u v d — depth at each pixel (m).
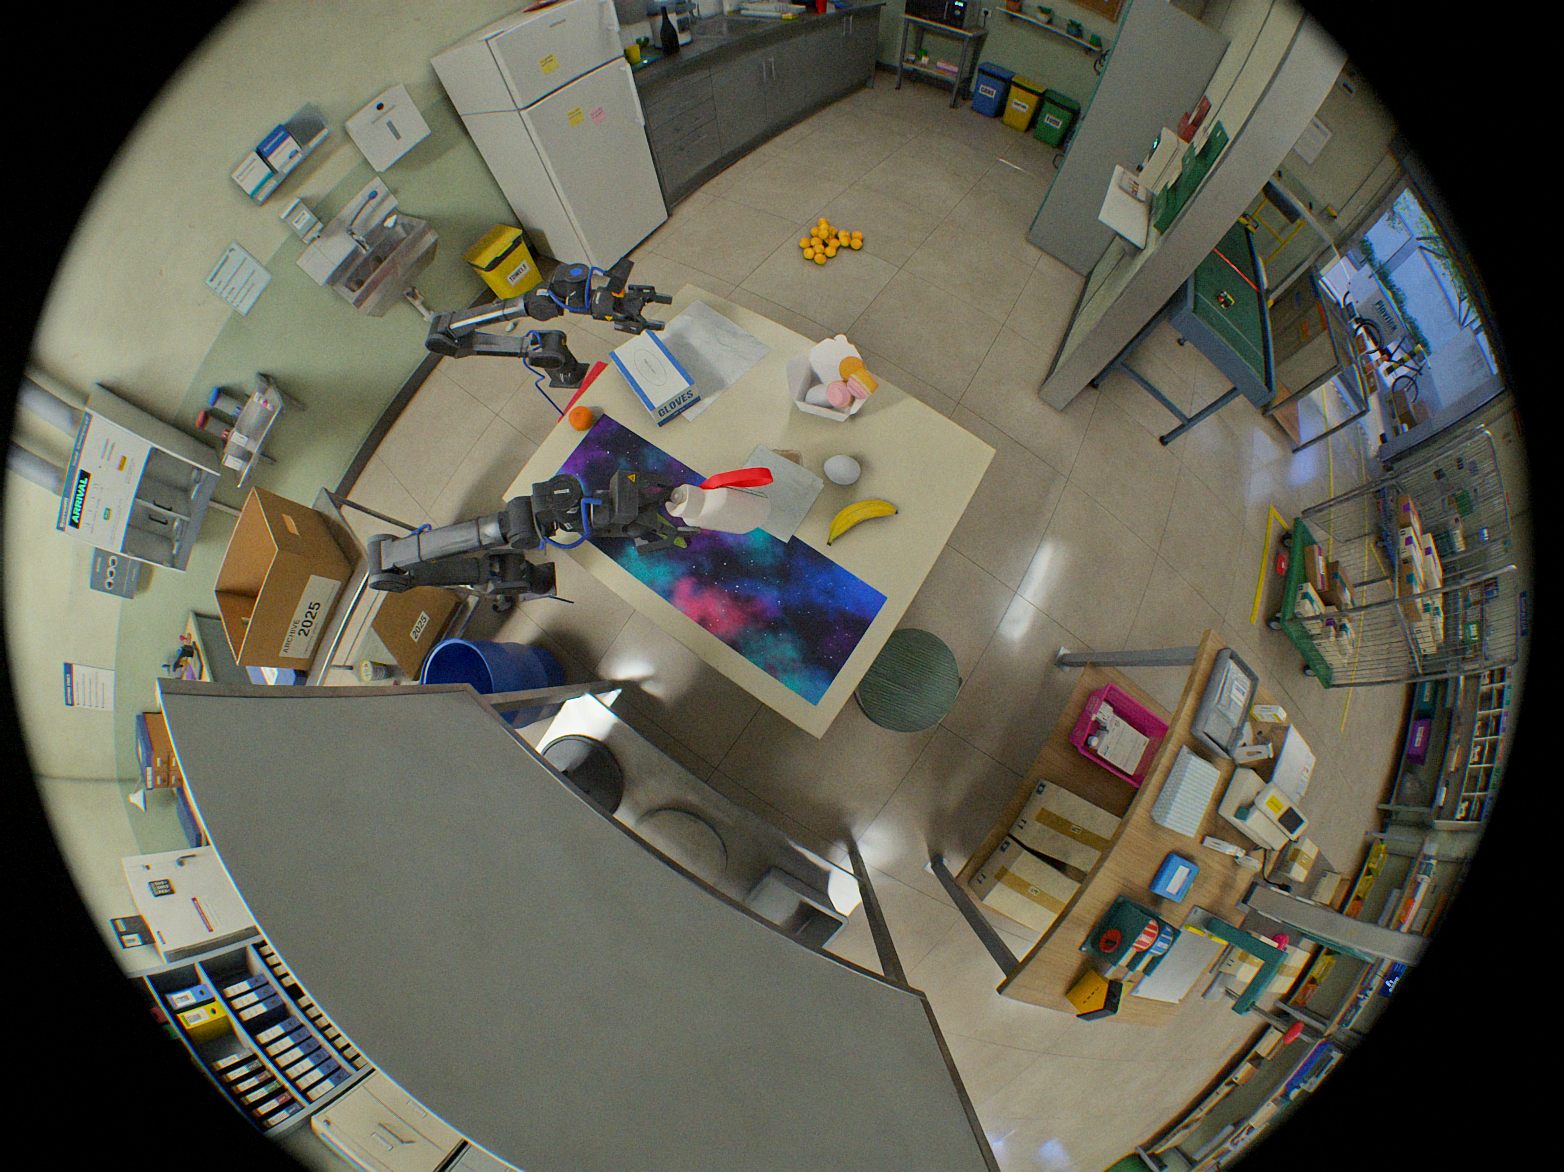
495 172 1.483
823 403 0.981
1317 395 1.803
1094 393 1.821
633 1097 0.221
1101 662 1.306
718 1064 0.318
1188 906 0.648
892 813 1.501
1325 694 1.366
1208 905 0.635
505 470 1.860
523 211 1.745
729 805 1.294
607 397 1.069
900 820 1.493
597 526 0.673
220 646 1.154
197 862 0.607
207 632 1.107
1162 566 1.631
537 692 1.112
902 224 2.084
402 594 1.451
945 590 1.665
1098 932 0.669
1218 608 1.566
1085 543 1.674
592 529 0.679
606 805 1.287
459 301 1.914
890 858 1.461
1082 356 1.459
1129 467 1.735
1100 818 1.120
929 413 1.021
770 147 2.307
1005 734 1.537
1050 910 1.059
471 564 0.762
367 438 1.859
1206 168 0.567
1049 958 0.673
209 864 0.679
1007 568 1.670
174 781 0.768
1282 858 0.628
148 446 0.537
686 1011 0.393
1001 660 1.598
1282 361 1.630
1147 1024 0.546
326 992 0.127
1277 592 1.547
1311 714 1.359
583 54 0.968
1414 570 0.539
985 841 1.261
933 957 1.343
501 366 1.993
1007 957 0.772
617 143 1.473
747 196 2.178
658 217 2.043
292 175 0.663
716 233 2.110
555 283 0.744
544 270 2.132
